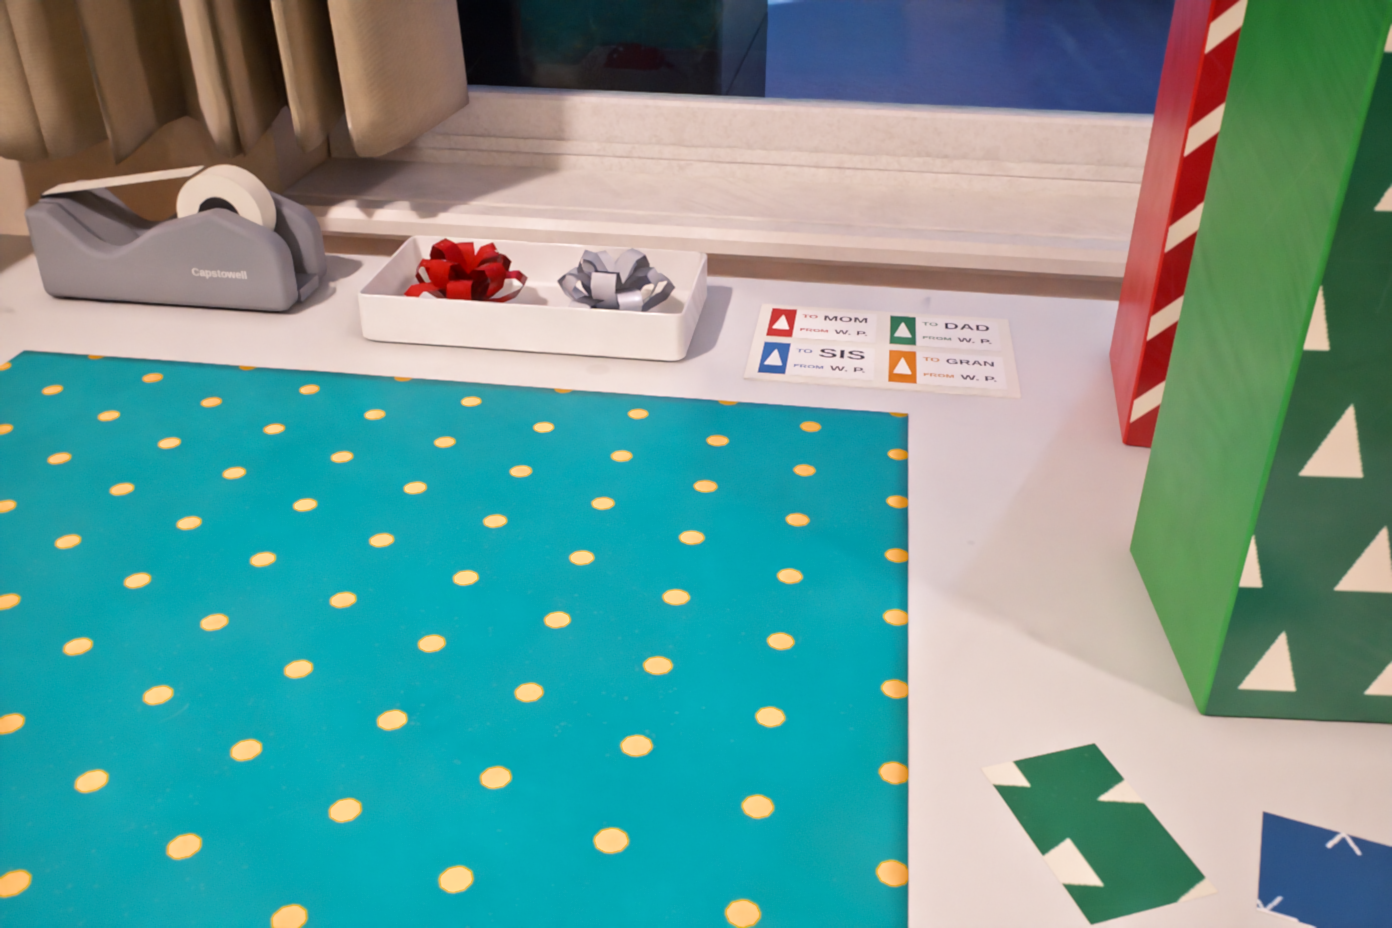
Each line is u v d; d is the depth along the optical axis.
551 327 0.721
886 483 0.609
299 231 0.794
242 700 0.471
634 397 0.685
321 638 0.503
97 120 0.860
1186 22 0.595
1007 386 0.698
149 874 0.400
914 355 0.730
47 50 0.809
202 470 0.615
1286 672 0.455
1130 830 0.419
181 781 0.435
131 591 0.529
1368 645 0.447
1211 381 0.467
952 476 0.616
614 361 0.724
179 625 0.510
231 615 0.516
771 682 0.482
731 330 0.762
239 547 0.558
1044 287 0.886
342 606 0.522
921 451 0.637
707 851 0.410
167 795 0.429
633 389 0.694
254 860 0.405
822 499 0.596
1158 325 0.609
